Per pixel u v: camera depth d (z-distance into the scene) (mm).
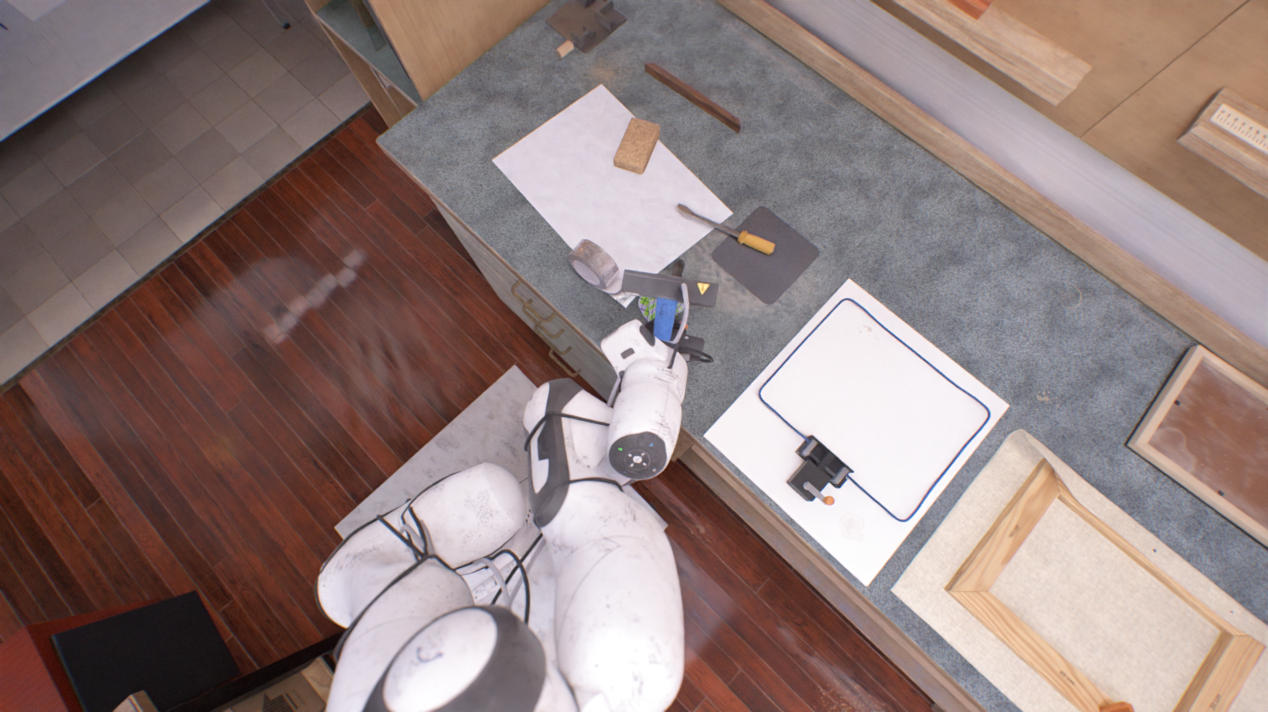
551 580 897
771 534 1438
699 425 877
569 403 617
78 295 1896
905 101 985
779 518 842
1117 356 899
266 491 1701
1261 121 650
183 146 2061
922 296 933
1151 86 718
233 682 1092
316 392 1787
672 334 742
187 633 1514
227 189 2006
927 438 860
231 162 2038
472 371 1800
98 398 1793
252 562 1643
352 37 1231
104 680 1289
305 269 1912
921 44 917
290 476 1713
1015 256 951
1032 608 795
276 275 1907
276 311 1869
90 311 1879
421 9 957
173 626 1497
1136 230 884
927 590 803
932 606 797
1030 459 853
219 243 1945
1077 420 870
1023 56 734
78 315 1875
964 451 854
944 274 944
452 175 1013
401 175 2012
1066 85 721
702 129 1033
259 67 2159
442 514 555
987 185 974
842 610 1385
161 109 2110
